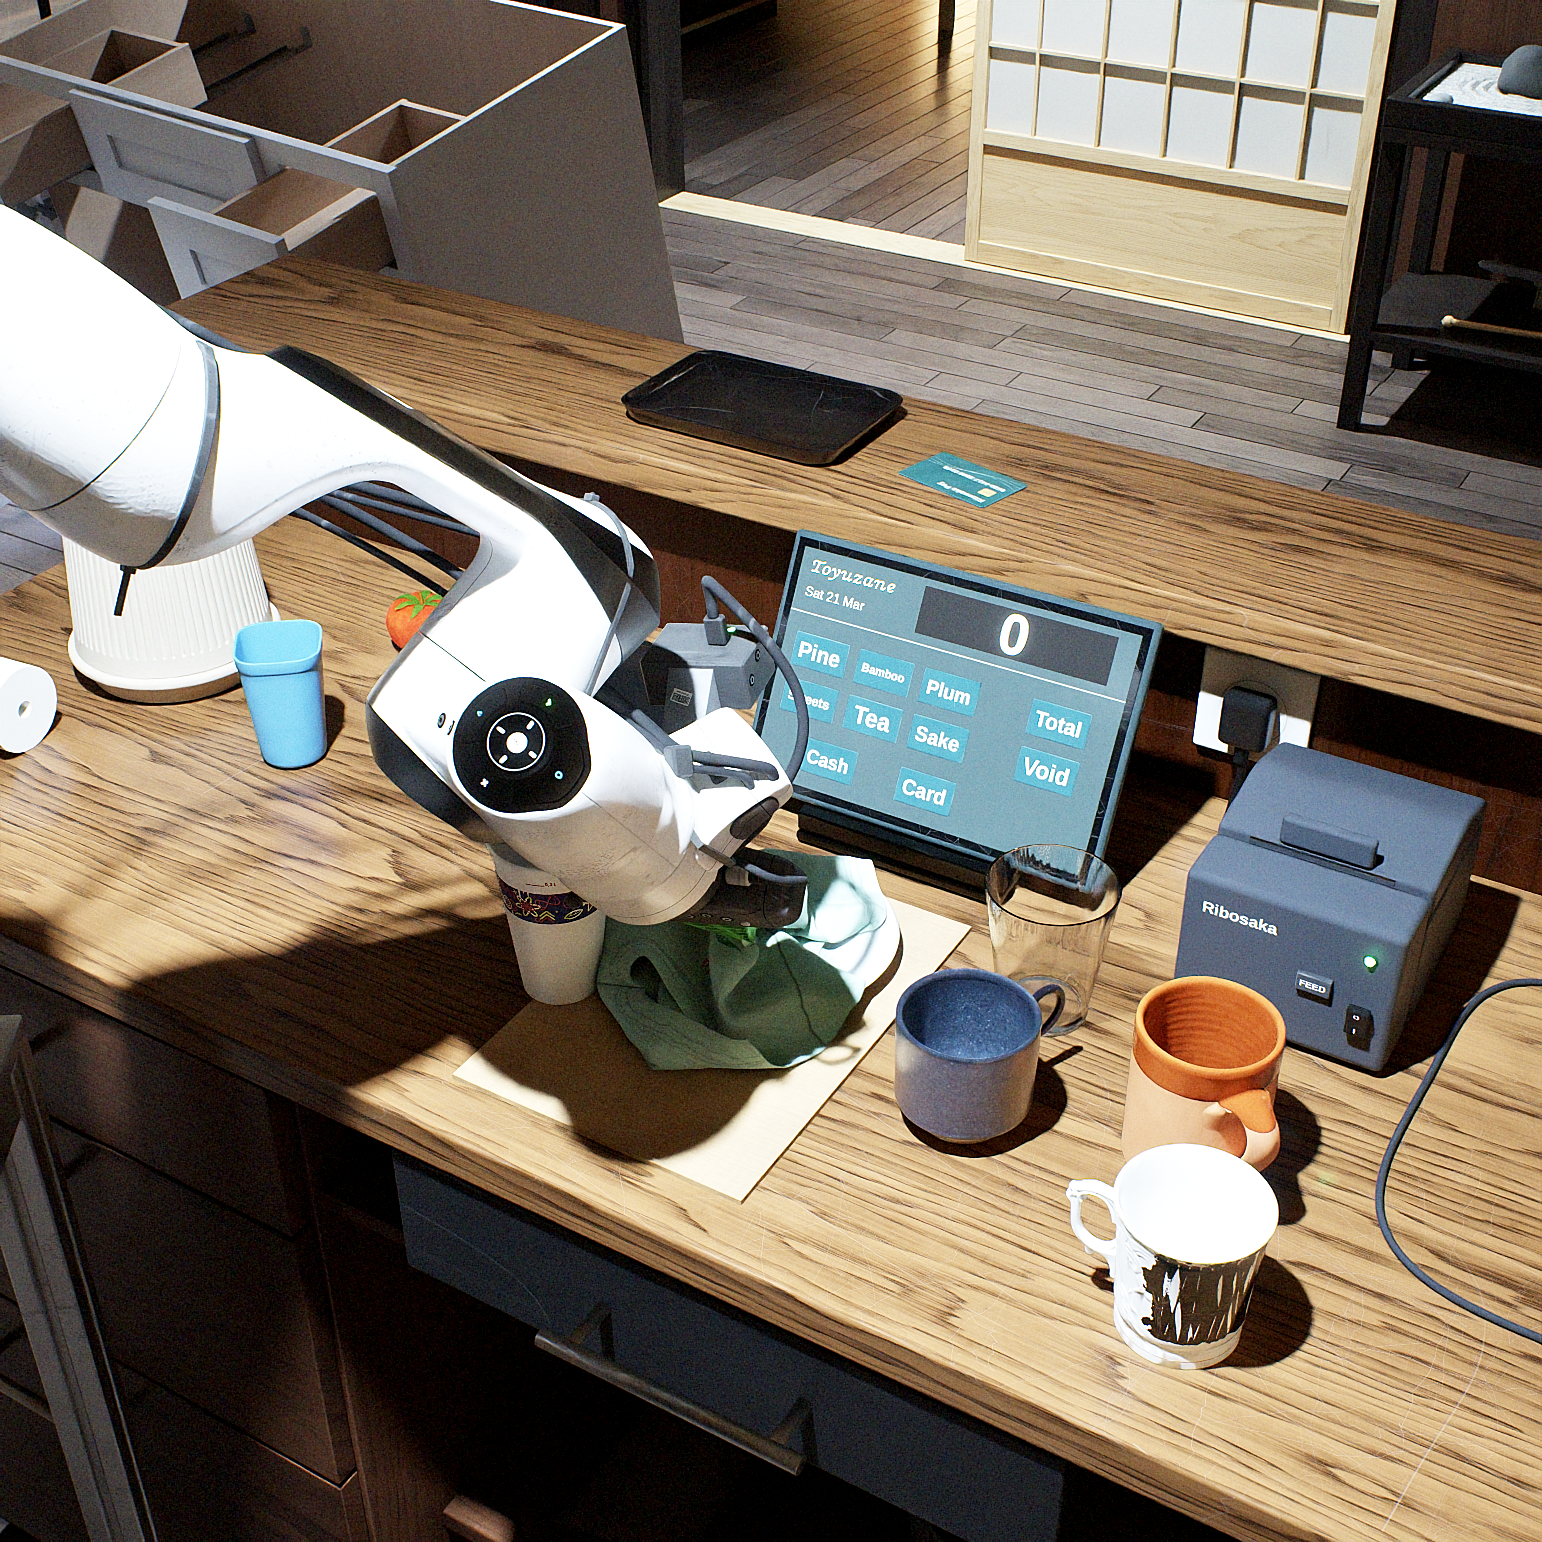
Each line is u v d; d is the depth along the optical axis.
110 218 3.805
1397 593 1.396
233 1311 1.484
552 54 3.352
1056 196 4.882
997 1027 1.238
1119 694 1.361
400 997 1.325
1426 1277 1.119
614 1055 1.273
